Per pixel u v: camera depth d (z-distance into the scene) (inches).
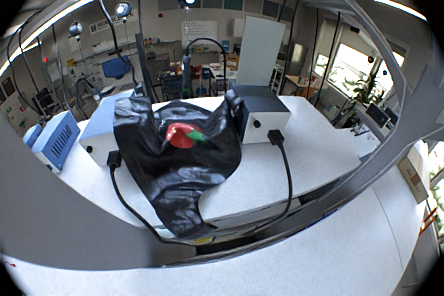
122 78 85.70
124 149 9.27
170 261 11.03
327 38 112.47
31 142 7.75
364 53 74.77
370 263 5.11
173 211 8.25
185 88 21.53
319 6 11.00
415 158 10.34
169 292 5.45
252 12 122.85
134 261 5.32
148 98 11.86
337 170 11.28
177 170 10.59
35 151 6.24
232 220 18.06
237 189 9.96
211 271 6.68
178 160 11.22
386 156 7.39
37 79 79.96
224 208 9.00
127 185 9.46
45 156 6.94
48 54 69.66
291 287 5.66
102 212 4.35
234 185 10.16
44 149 6.84
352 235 7.40
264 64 11.08
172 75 97.39
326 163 11.82
